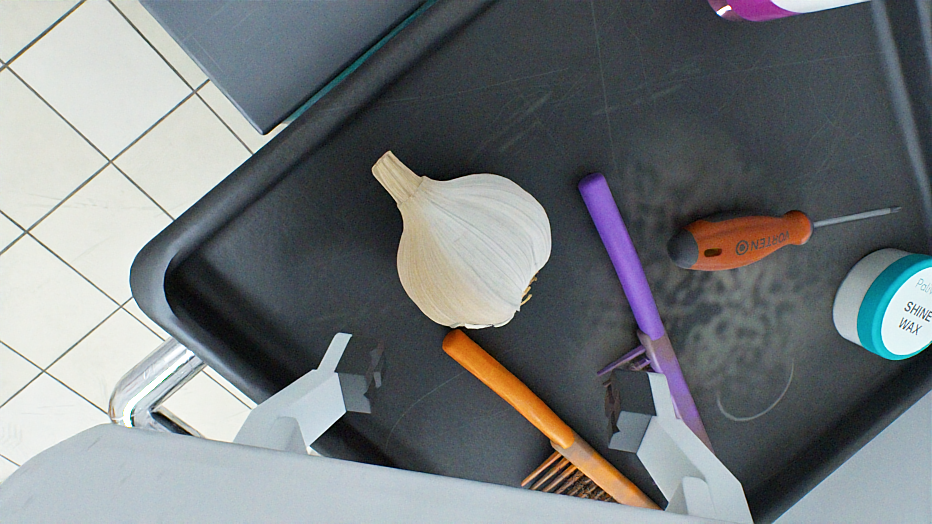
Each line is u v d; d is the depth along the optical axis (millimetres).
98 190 897
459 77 192
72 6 807
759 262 261
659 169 228
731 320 269
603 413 266
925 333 275
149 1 219
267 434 119
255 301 198
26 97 828
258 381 189
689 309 259
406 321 219
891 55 239
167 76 871
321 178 190
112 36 833
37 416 991
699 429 275
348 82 166
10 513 93
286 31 236
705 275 255
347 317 211
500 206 158
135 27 837
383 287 211
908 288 259
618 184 225
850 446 302
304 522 95
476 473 256
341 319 210
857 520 459
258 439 118
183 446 108
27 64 815
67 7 806
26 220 883
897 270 260
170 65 867
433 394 234
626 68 209
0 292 907
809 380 301
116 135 878
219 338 182
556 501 100
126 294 964
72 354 972
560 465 260
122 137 882
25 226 885
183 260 182
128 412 186
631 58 208
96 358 986
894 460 476
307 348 210
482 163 205
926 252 293
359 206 198
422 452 243
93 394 1006
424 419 237
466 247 153
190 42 227
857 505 468
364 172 194
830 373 304
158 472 102
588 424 265
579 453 256
